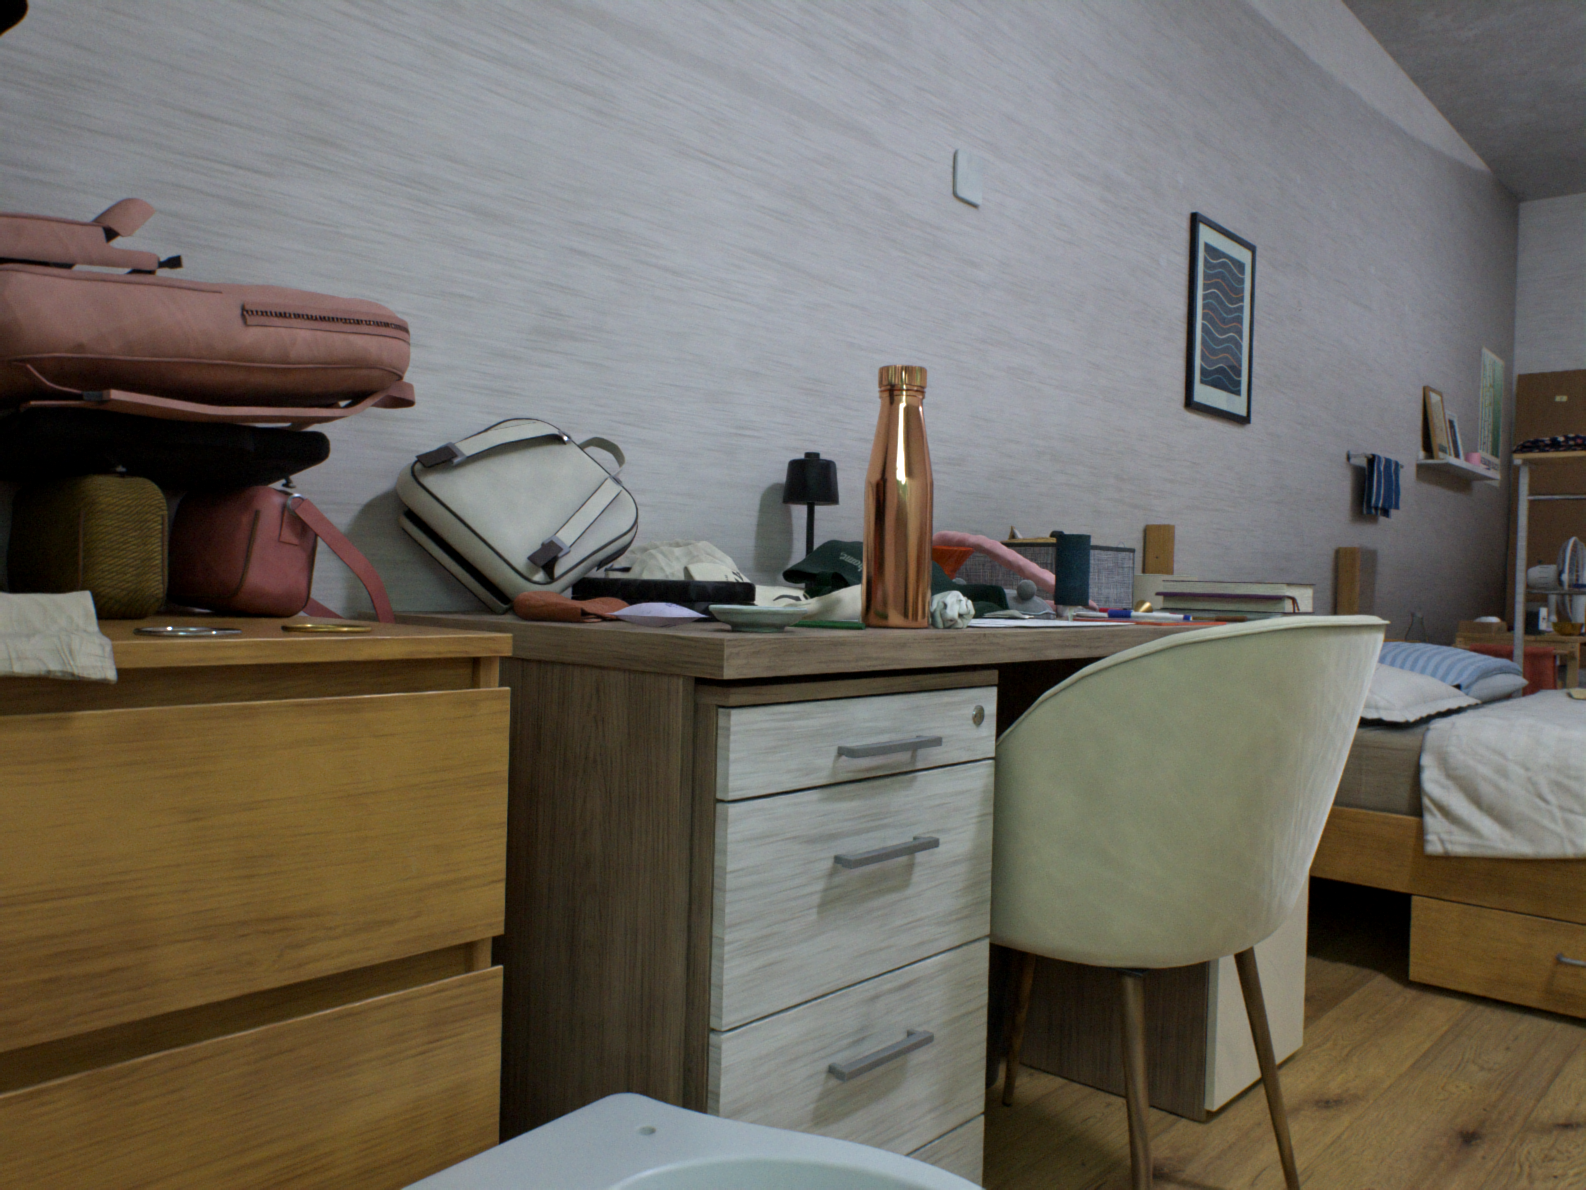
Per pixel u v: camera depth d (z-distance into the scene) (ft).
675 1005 3.544
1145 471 9.834
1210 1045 6.231
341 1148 2.972
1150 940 4.445
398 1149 3.088
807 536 6.413
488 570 4.632
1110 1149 5.941
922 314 7.502
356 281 4.725
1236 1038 6.410
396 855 3.060
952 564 6.625
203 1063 2.718
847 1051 3.951
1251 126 11.260
